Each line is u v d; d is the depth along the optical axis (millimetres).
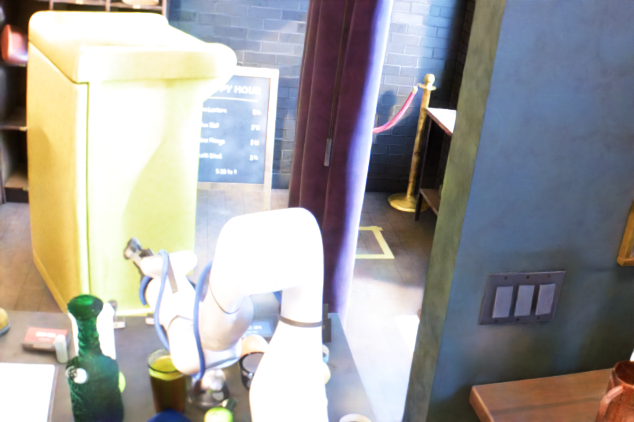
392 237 4166
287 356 725
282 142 4429
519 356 1299
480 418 1218
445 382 1247
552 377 1337
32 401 1047
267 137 3987
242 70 3878
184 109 2602
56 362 1193
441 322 1208
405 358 2976
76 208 2335
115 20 2754
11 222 3245
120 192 2482
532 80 1096
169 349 935
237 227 680
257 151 3976
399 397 2699
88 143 2301
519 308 1231
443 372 1236
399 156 4811
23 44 3199
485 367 1274
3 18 3166
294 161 2741
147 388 1209
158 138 2548
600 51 1129
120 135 2412
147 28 2713
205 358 879
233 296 703
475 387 1260
